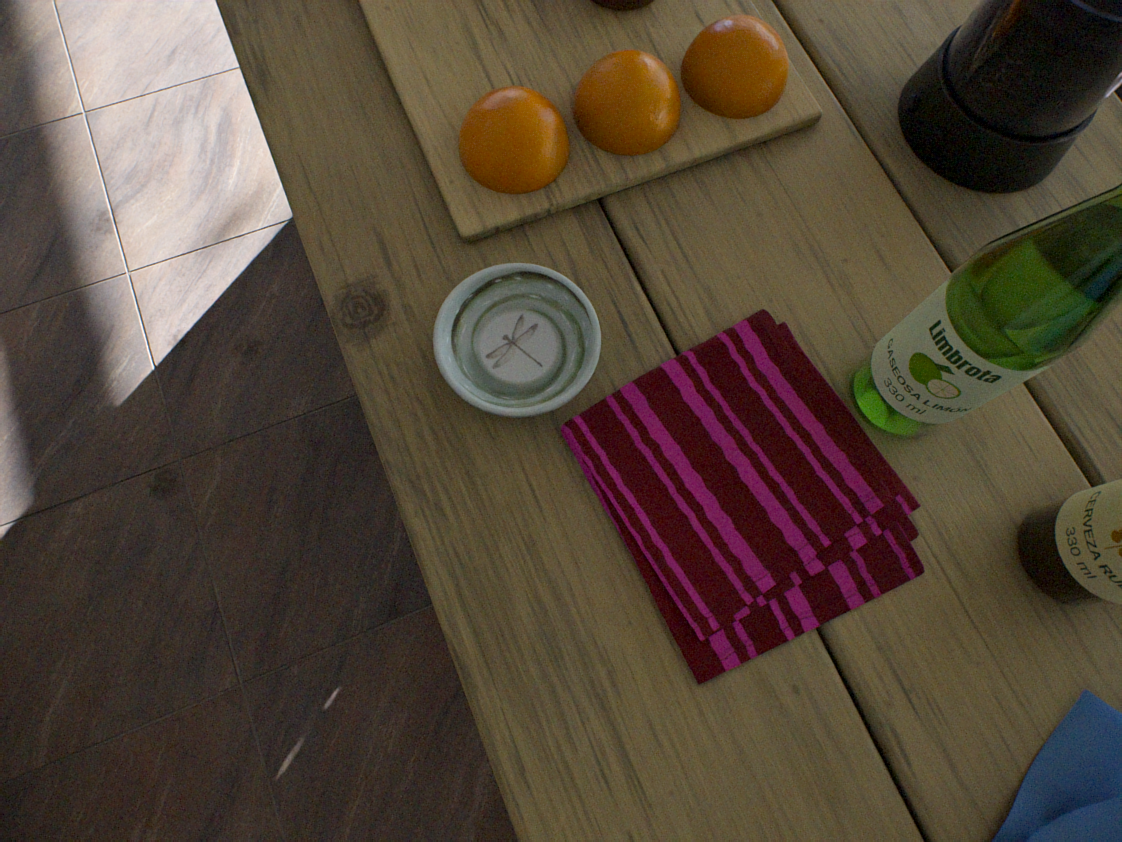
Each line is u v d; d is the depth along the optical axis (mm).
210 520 1394
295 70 498
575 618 390
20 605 1335
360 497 1417
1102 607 400
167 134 1666
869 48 520
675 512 405
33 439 1433
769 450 418
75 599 1341
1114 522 338
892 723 378
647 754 370
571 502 409
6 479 1407
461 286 424
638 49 497
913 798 369
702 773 368
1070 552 366
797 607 393
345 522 1401
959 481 420
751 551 399
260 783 1255
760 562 398
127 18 1768
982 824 364
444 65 488
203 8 1785
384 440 417
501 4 506
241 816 1239
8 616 1328
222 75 1724
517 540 402
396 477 411
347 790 1256
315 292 1553
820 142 492
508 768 366
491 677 379
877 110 502
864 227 472
